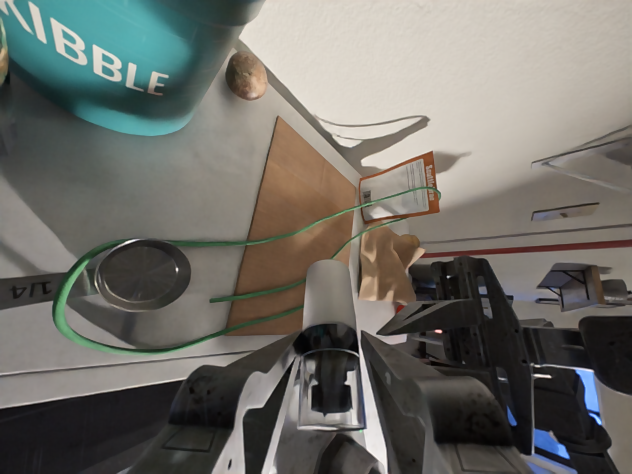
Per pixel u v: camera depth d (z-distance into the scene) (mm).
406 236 550
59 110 140
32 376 125
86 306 143
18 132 127
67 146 142
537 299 2281
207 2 88
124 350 151
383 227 498
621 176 395
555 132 325
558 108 289
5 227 121
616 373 124
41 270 130
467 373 135
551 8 199
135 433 533
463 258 182
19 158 127
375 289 452
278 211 272
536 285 1529
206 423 54
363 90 301
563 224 604
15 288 106
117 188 160
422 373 75
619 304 1797
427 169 359
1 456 389
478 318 162
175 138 192
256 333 235
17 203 125
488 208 571
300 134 321
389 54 254
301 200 306
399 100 308
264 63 281
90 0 82
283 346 99
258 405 67
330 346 104
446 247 940
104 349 141
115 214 158
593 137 325
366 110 331
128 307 143
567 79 254
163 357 173
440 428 50
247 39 256
